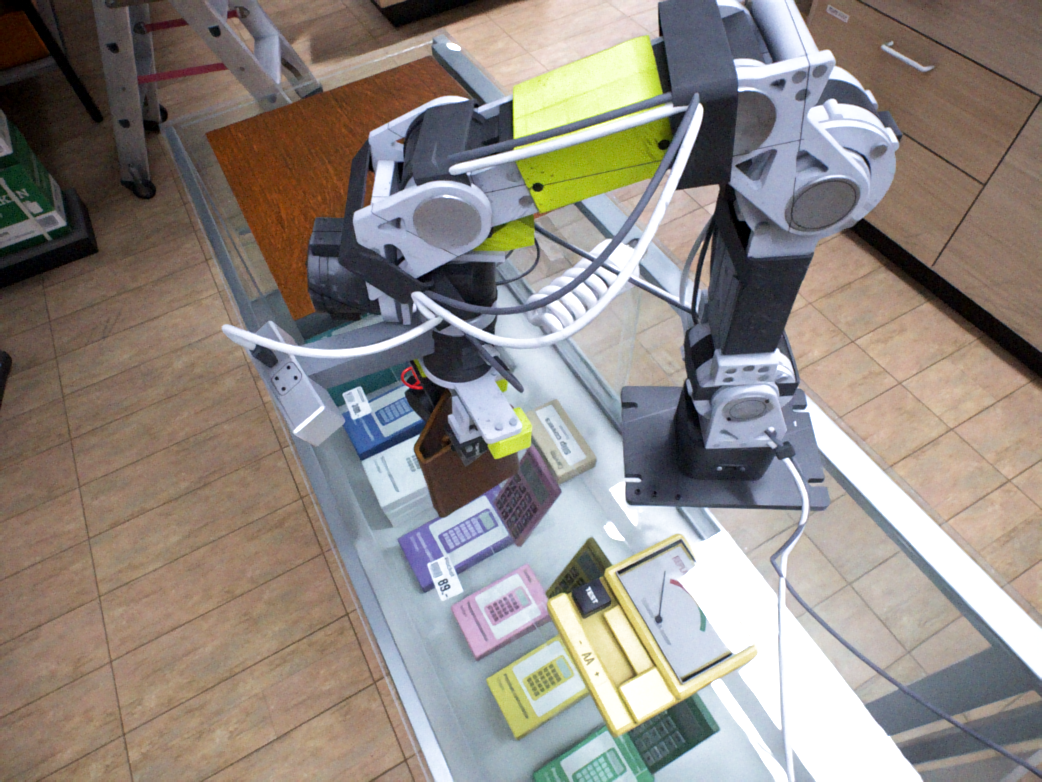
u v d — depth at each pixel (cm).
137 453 180.4
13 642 153.2
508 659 91.0
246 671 146.3
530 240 39.7
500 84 270.5
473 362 45.9
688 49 30.6
